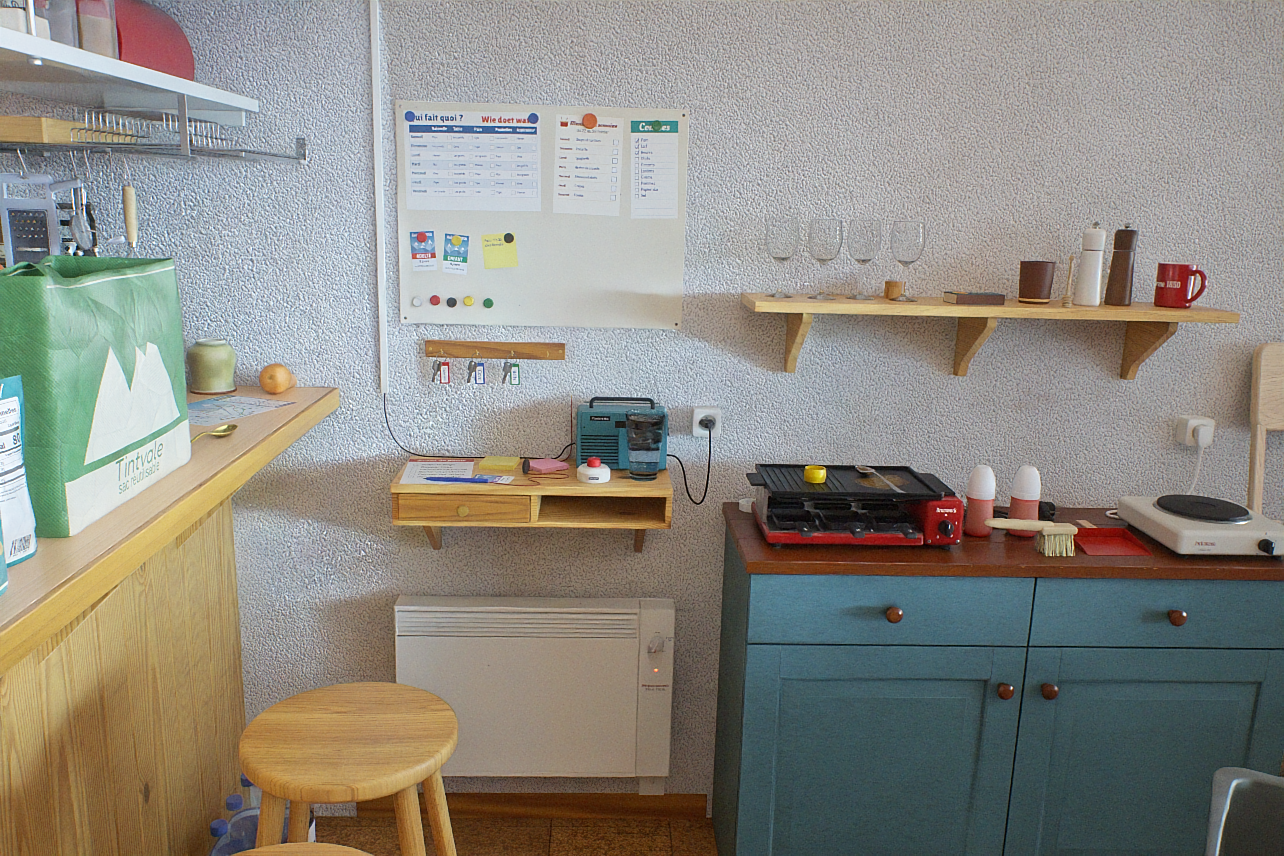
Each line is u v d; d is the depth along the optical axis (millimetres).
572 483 2242
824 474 2219
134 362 1461
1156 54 2299
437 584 2516
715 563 2530
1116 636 2167
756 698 2168
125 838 1916
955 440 2482
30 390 1280
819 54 2273
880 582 2120
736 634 2286
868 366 2434
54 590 1154
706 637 2573
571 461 2429
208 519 2138
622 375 2417
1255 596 2158
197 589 2244
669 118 2283
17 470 1226
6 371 1275
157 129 2257
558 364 2405
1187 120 2334
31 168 2265
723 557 2527
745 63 2271
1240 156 2356
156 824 2053
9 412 1227
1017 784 2237
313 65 2239
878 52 2276
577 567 2519
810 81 2285
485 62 2251
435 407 2418
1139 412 2483
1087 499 2528
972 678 2177
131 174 2276
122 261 1640
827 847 2256
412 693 1688
